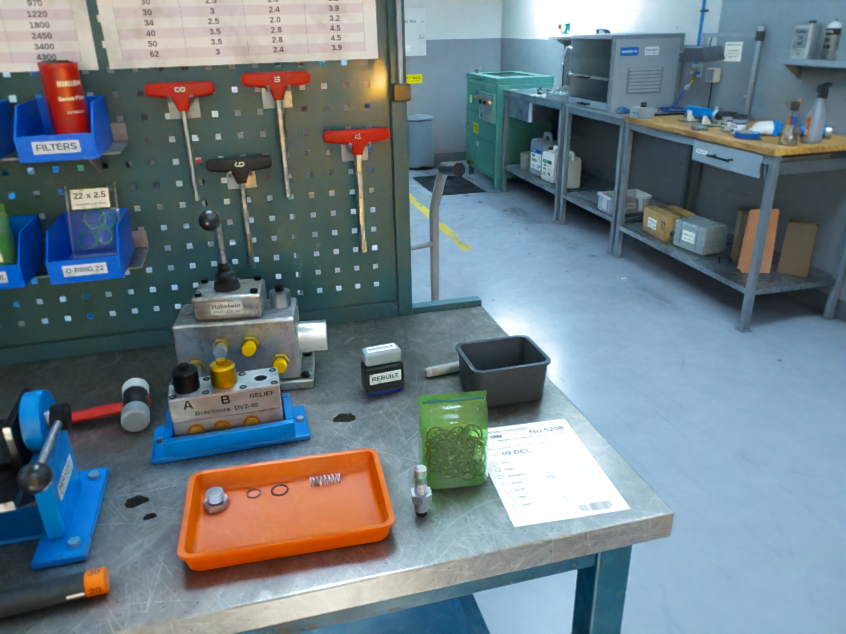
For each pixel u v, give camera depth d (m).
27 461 0.753
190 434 0.936
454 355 1.211
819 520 2.112
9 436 0.722
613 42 4.238
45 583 0.693
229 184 1.205
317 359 1.206
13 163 1.105
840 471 2.337
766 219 3.162
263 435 0.951
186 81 1.126
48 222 1.153
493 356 1.114
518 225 5.235
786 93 3.648
